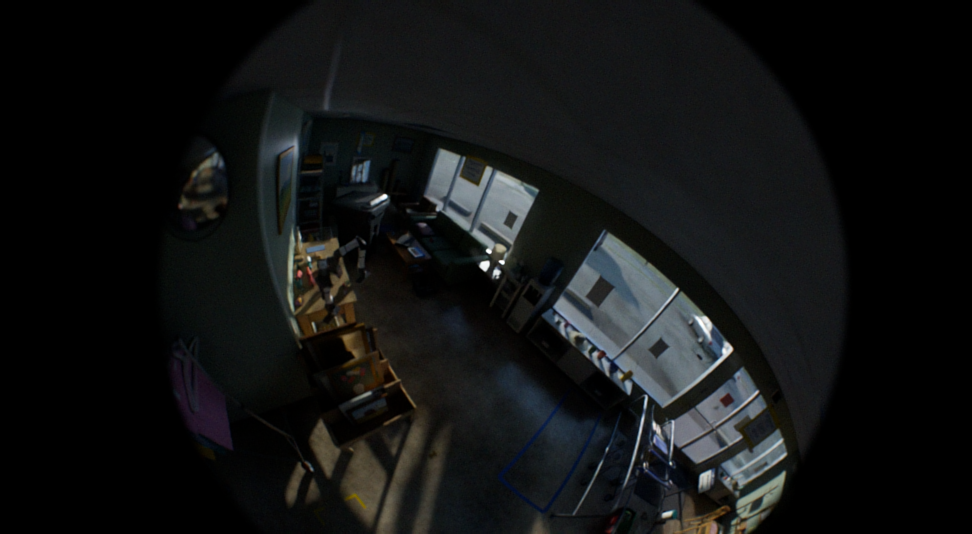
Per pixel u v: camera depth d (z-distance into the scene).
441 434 1.658
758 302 0.354
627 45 0.060
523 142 1.011
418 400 1.854
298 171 1.364
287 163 0.737
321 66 0.128
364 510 0.676
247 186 0.270
